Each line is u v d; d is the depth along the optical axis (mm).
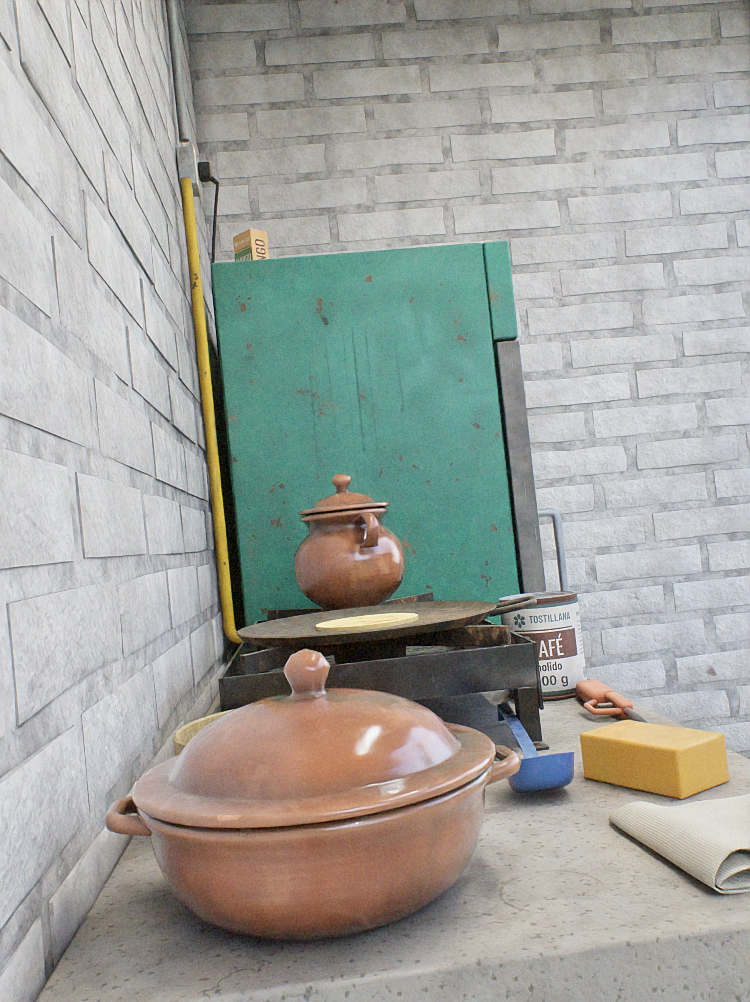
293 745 542
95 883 662
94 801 686
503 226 2361
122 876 686
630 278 2381
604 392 2361
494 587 1694
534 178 2373
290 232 2317
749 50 2434
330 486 1679
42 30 767
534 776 749
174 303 1481
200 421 1687
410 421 1696
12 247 614
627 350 2371
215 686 1515
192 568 1368
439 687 943
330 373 1689
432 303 1710
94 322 847
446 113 2364
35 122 704
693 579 2360
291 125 2330
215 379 2118
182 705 1156
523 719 949
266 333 1683
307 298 1692
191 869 530
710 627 2357
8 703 525
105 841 702
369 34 2357
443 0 2377
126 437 942
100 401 834
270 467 1672
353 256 1702
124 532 884
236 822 502
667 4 2423
